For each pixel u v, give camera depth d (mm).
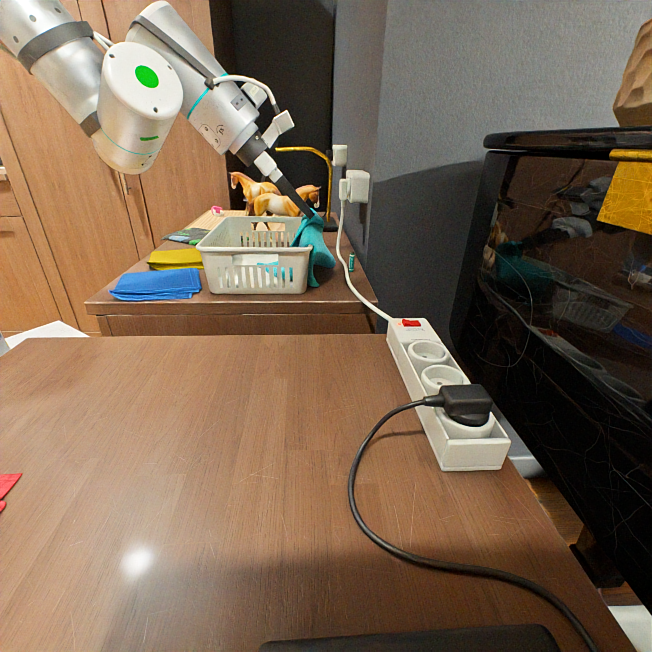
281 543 254
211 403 386
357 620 214
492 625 213
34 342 490
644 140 256
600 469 305
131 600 220
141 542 252
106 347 483
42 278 1582
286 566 240
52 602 218
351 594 226
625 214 276
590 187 313
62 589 225
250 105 571
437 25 597
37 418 359
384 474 309
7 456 316
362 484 299
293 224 833
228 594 224
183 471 306
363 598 224
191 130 1335
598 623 215
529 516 277
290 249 587
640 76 356
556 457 359
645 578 266
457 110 660
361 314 632
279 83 1667
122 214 1458
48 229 1476
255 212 927
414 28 597
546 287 371
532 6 593
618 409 287
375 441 342
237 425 357
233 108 548
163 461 315
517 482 304
